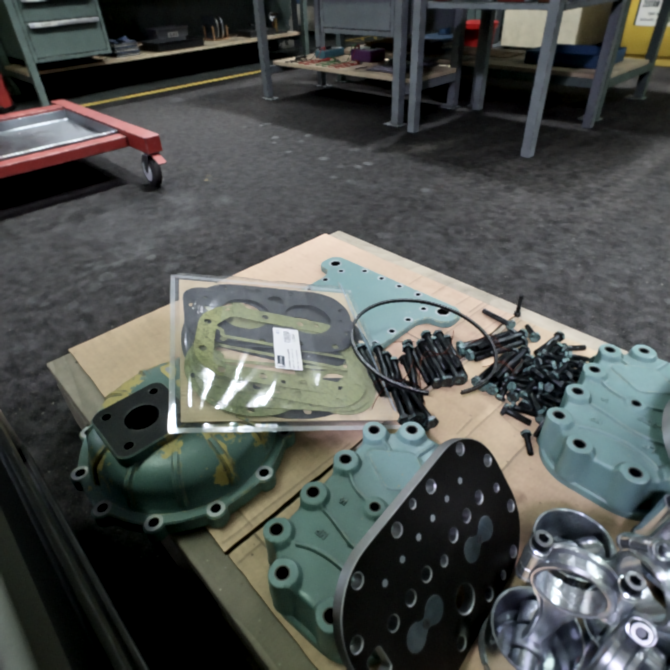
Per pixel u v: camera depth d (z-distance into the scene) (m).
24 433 0.904
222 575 0.530
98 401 0.756
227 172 2.017
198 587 0.642
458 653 0.440
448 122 2.475
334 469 0.554
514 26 3.917
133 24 3.959
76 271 1.394
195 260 1.415
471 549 0.472
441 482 0.462
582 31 3.668
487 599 0.479
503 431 0.663
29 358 1.083
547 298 1.178
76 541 0.538
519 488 0.592
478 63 2.525
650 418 0.595
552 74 2.422
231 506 0.573
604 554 0.472
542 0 1.781
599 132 2.225
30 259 1.467
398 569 0.414
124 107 3.101
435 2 2.045
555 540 0.520
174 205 1.757
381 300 0.908
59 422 0.922
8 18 2.908
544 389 0.691
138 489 0.552
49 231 1.624
